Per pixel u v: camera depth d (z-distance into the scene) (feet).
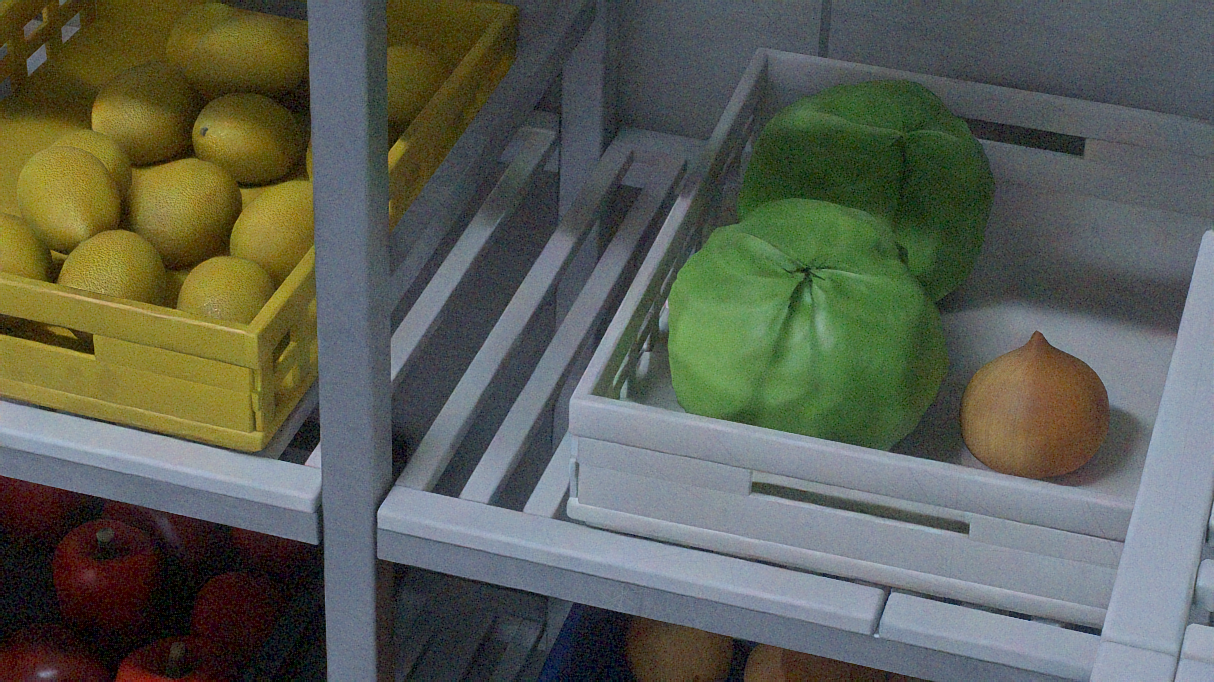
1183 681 2.938
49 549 6.607
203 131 5.401
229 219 5.228
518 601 6.646
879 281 4.633
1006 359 4.743
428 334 5.247
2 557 6.615
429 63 5.642
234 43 5.503
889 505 4.709
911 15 5.632
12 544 6.658
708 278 4.688
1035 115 5.509
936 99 5.184
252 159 5.420
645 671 6.194
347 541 4.828
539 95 5.366
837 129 5.068
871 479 4.491
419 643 6.507
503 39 5.683
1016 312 5.222
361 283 4.526
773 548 4.620
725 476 4.572
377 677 4.987
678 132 5.938
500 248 6.233
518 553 4.715
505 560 4.740
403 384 6.519
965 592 4.557
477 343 6.392
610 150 5.812
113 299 4.779
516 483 6.574
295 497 4.798
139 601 6.183
